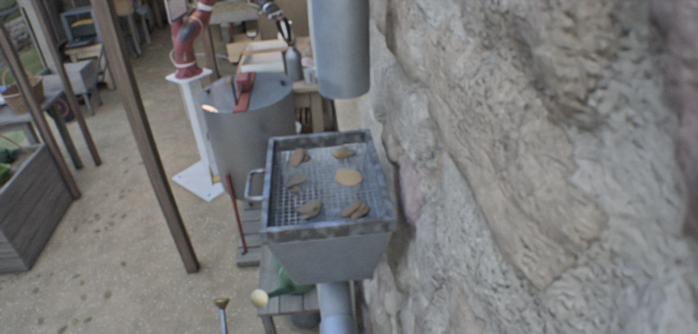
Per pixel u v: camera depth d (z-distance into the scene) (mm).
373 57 975
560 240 219
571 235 203
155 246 2657
